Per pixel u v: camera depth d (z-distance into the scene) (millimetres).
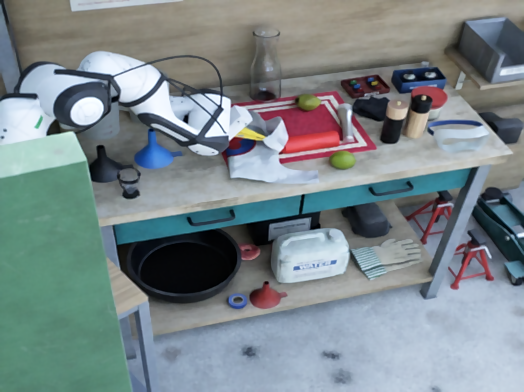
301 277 2726
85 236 612
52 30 2111
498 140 2293
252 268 2785
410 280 2774
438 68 2492
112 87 1569
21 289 634
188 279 2721
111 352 766
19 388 754
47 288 646
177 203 2026
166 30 2216
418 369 2664
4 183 535
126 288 1897
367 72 2541
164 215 2033
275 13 2275
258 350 2695
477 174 2337
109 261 1962
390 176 2173
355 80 2460
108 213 1986
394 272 2800
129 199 2029
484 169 2326
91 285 666
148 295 2669
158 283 2701
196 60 2334
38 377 752
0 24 1620
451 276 2998
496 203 3330
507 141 2724
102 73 1540
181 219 2146
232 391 2565
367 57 2522
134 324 2572
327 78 2503
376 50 2508
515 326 2825
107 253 2142
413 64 2590
